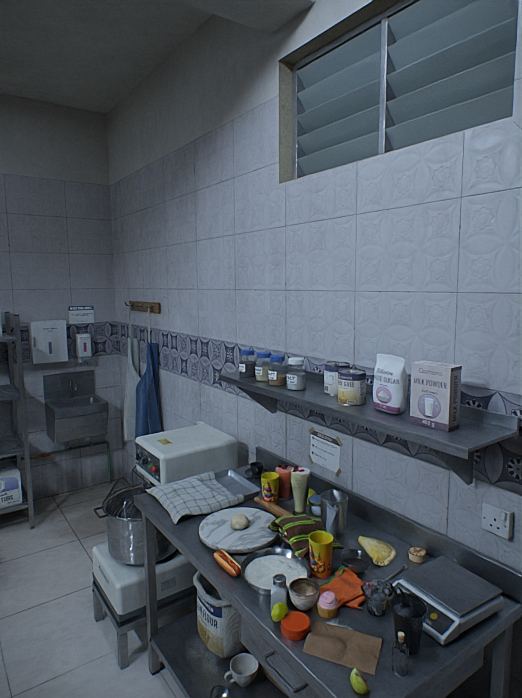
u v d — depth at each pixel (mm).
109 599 2368
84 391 4225
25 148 3790
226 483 2289
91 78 3412
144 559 2203
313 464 2214
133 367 3856
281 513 1916
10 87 3554
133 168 3715
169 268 3324
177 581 2422
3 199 3738
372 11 1799
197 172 2889
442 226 1573
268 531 1779
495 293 1445
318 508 1938
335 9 1878
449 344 1586
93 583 2596
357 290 1903
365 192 1829
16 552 3298
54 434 3819
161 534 2373
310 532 1686
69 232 4041
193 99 2858
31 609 2718
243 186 2500
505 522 1446
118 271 4188
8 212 3766
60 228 3997
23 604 2761
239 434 2735
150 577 2192
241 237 2554
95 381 4292
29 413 4000
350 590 1467
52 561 3187
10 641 2475
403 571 1585
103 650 2409
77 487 4292
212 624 2056
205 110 2754
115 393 4409
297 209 2162
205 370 3010
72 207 4036
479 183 1458
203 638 2143
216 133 2676
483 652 1427
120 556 2363
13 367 3850
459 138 1499
